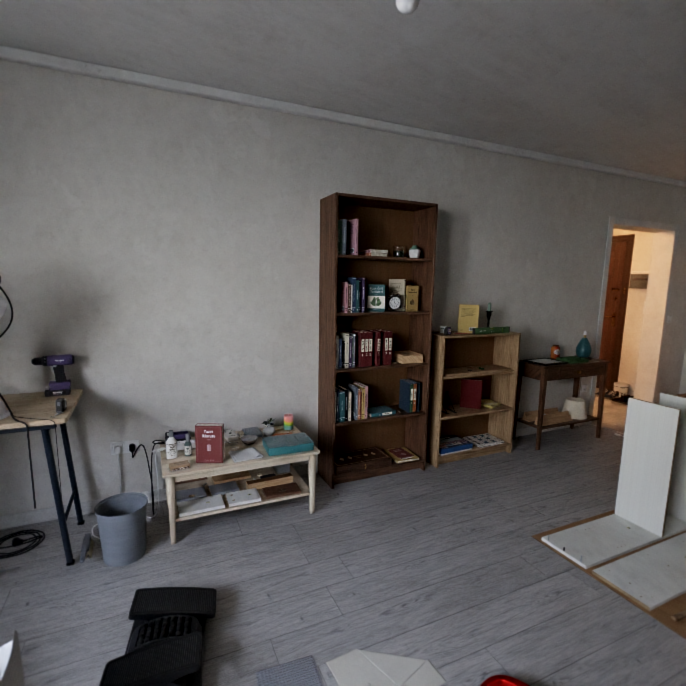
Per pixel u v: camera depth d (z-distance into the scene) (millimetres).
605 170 4065
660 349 4923
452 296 3594
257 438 2734
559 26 1909
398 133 3149
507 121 3026
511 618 1881
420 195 3325
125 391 2653
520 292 3908
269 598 1974
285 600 1964
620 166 4100
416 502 2865
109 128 2422
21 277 2352
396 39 2034
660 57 2151
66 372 2506
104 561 2192
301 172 2912
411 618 1871
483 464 3491
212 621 1835
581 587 2083
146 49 2162
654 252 4922
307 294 3057
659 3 1743
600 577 2138
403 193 3261
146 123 2493
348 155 3034
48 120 2302
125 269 2557
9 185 2273
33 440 2487
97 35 2045
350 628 1811
